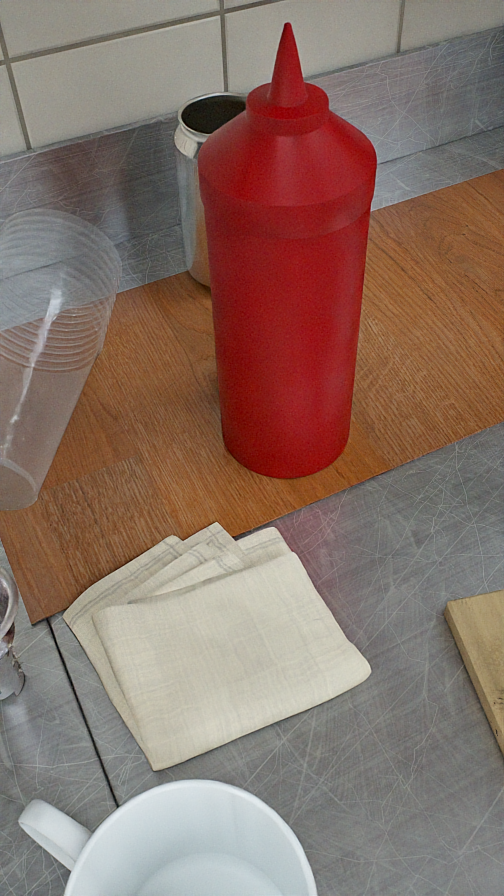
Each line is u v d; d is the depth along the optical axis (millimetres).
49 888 341
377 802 360
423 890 337
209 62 577
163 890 335
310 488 472
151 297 590
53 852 309
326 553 446
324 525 458
